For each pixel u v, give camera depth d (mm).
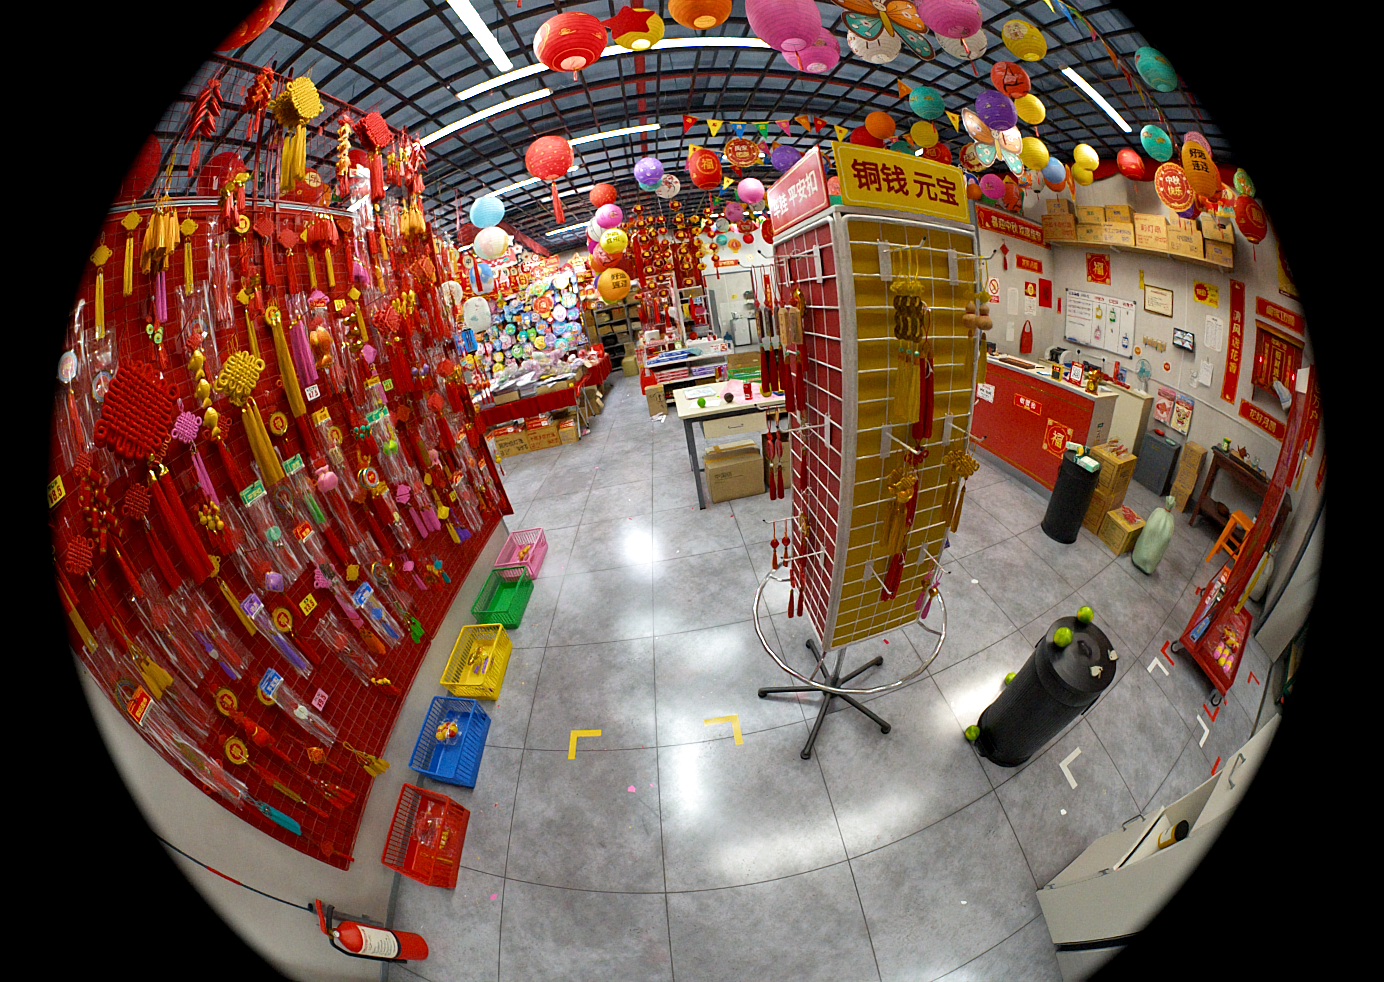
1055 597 1216
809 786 924
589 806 945
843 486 603
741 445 3100
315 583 783
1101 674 448
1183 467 1020
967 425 559
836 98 1684
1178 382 1024
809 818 814
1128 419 1636
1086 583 1175
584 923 515
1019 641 1121
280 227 527
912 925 338
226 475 474
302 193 731
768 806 889
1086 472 1259
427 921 355
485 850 722
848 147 338
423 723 1085
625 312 9109
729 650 1560
